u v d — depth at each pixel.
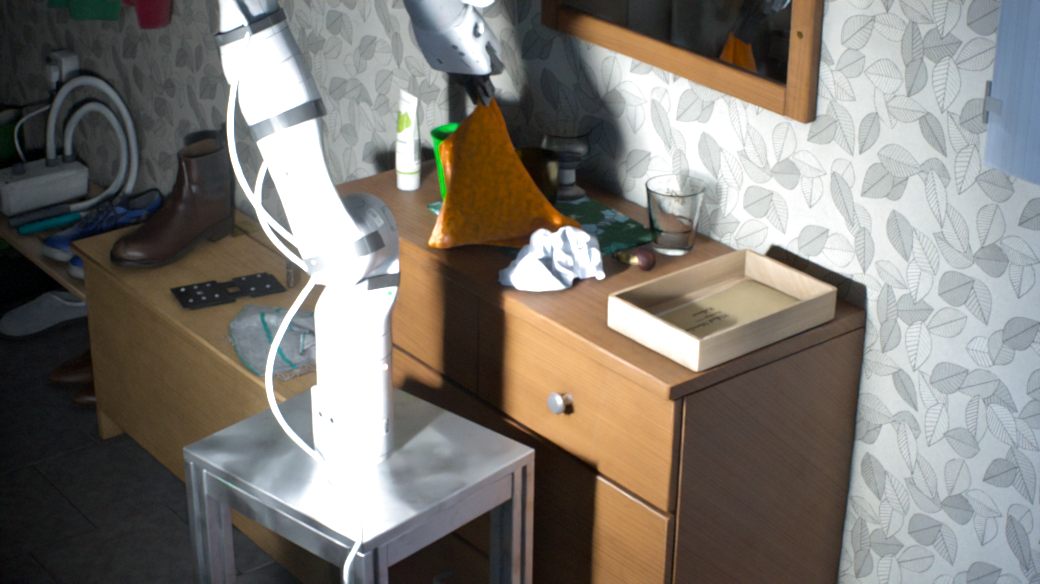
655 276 2.549
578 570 2.537
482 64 2.480
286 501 2.194
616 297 2.378
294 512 2.185
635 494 2.403
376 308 2.204
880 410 2.491
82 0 3.956
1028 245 2.212
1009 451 2.321
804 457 2.487
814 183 2.481
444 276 2.595
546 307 2.454
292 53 2.105
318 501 2.196
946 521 2.442
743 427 2.379
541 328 2.438
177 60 3.881
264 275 3.476
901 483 2.493
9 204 4.106
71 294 4.362
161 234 3.534
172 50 3.888
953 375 2.367
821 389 2.457
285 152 2.113
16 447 3.791
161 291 3.432
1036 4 1.950
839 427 2.514
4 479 3.674
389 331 2.227
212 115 3.815
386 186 2.838
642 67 2.700
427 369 2.717
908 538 2.509
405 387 2.777
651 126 2.719
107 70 4.178
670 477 2.324
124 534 3.500
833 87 2.406
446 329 2.645
